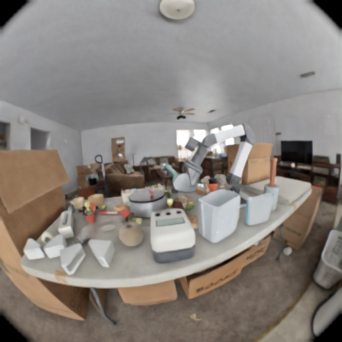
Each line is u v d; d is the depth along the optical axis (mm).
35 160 427
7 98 599
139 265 301
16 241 196
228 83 2042
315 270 339
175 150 5977
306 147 1741
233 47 974
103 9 330
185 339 271
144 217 585
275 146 2830
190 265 294
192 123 6018
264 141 3222
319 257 420
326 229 649
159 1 371
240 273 754
